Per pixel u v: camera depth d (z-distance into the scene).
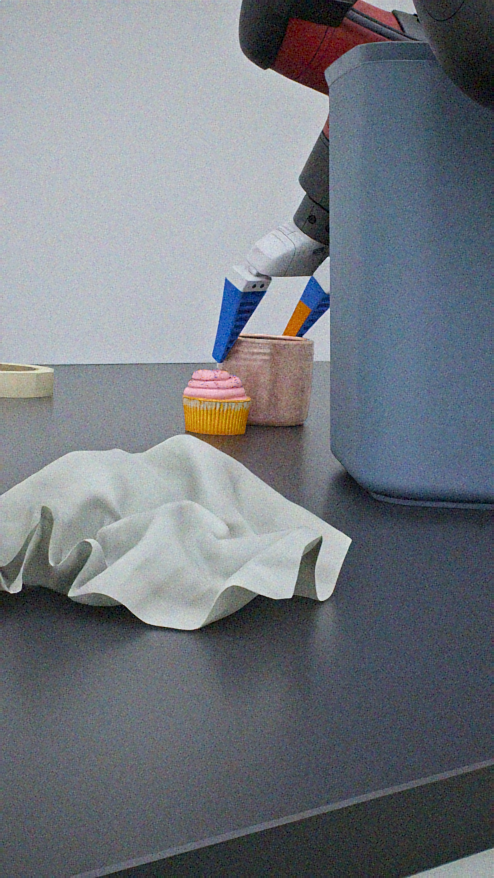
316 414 1.617
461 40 0.844
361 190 1.065
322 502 1.078
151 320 2.095
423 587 0.829
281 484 1.145
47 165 1.952
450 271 1.041
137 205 2.054
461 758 0.555
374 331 1.065
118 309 2.055
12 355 1.954
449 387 1.056
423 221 1.034
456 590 0.827
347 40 1.328
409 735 0.578
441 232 1.035
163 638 0.694
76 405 1.566
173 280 2.111
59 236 1.978
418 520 1.030
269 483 1.147
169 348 2.122
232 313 1.448
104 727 0.565
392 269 1.048
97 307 2.032
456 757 0.556
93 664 0.646
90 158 1.994
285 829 0.488
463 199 1.032
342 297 1.152
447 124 1.022
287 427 1.491
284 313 2.256
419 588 0.826
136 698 0.603
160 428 1.425
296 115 2.221
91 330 2.030
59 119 1.955
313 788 0.516
